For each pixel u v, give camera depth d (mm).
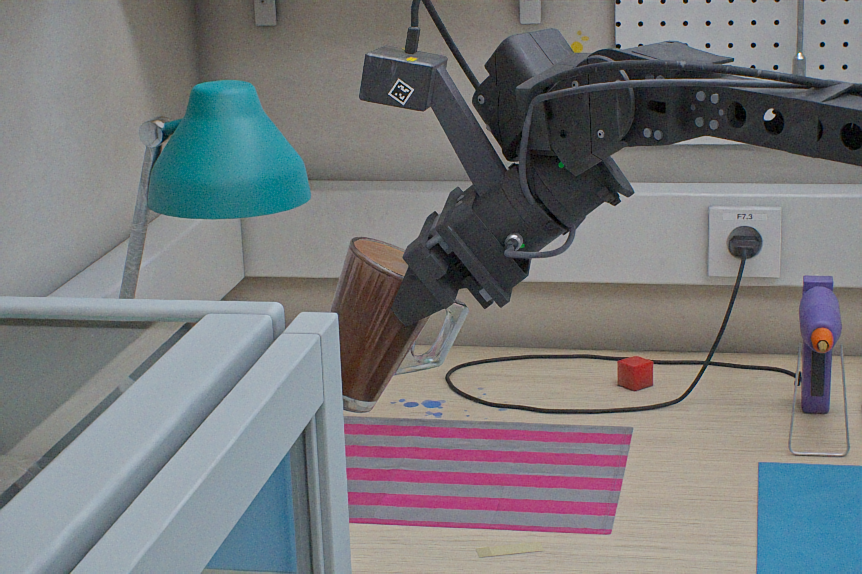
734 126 1030
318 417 659
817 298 1742
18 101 1574
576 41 1979
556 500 1642
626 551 1529
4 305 687
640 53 1047
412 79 1120
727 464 1715
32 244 1610
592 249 1987
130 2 1847
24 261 1593
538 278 2010
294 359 620
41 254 1631
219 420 562
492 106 1149
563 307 2077
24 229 1592
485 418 1864
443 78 1138
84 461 520
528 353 2074
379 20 2018
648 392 1926
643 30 1940
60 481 505
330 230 2041
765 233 1932
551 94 1069
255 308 669
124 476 511
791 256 1946
